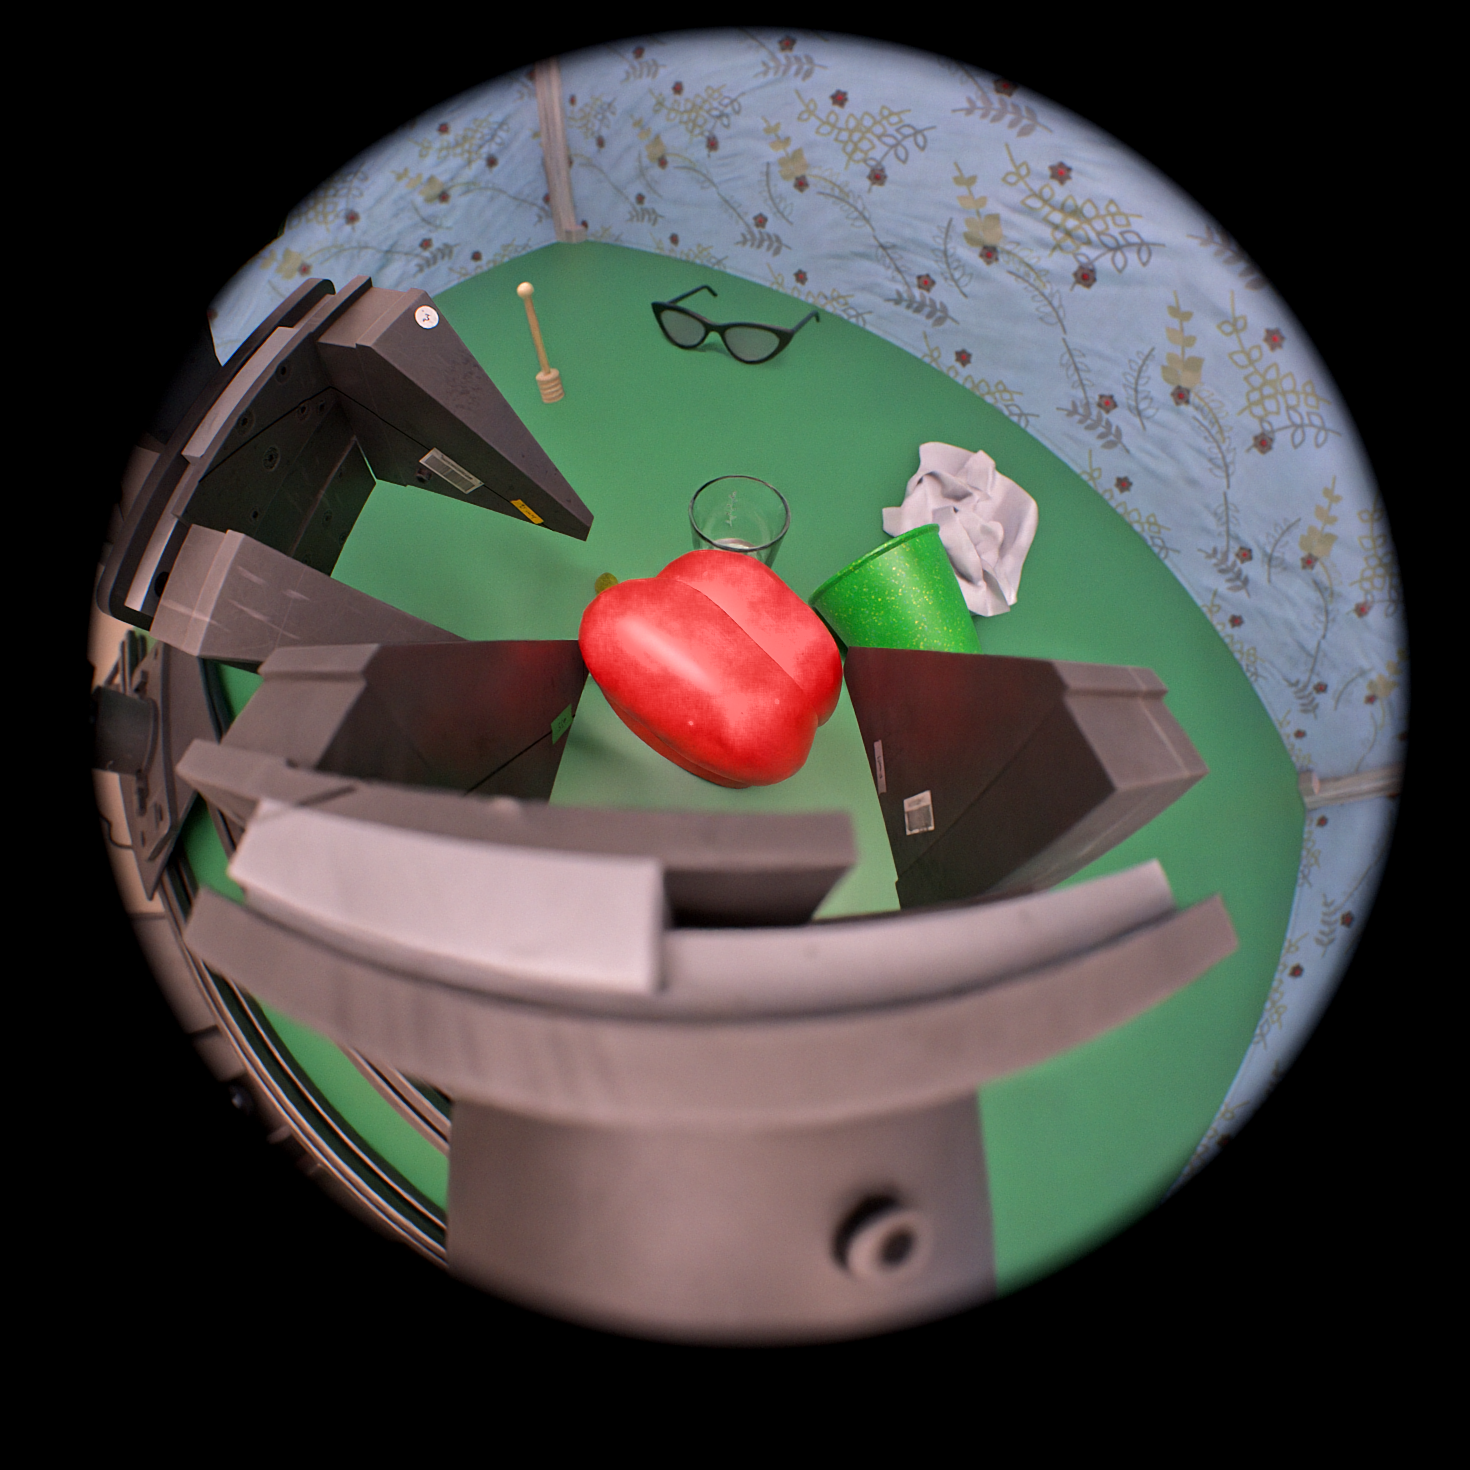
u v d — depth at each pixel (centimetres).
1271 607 24.1
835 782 22.3
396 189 19.1
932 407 34.0
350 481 9.1
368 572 23.0
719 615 11.7
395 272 29.5
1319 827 23.3
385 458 9.4
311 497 7.6
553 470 11.3
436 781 5.2
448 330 6.9
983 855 5.9
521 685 8.3
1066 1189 13.2
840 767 22.6
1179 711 27.1
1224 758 26.5
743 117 19.8
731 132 22.0
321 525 8.4
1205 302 12.7
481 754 6.6
